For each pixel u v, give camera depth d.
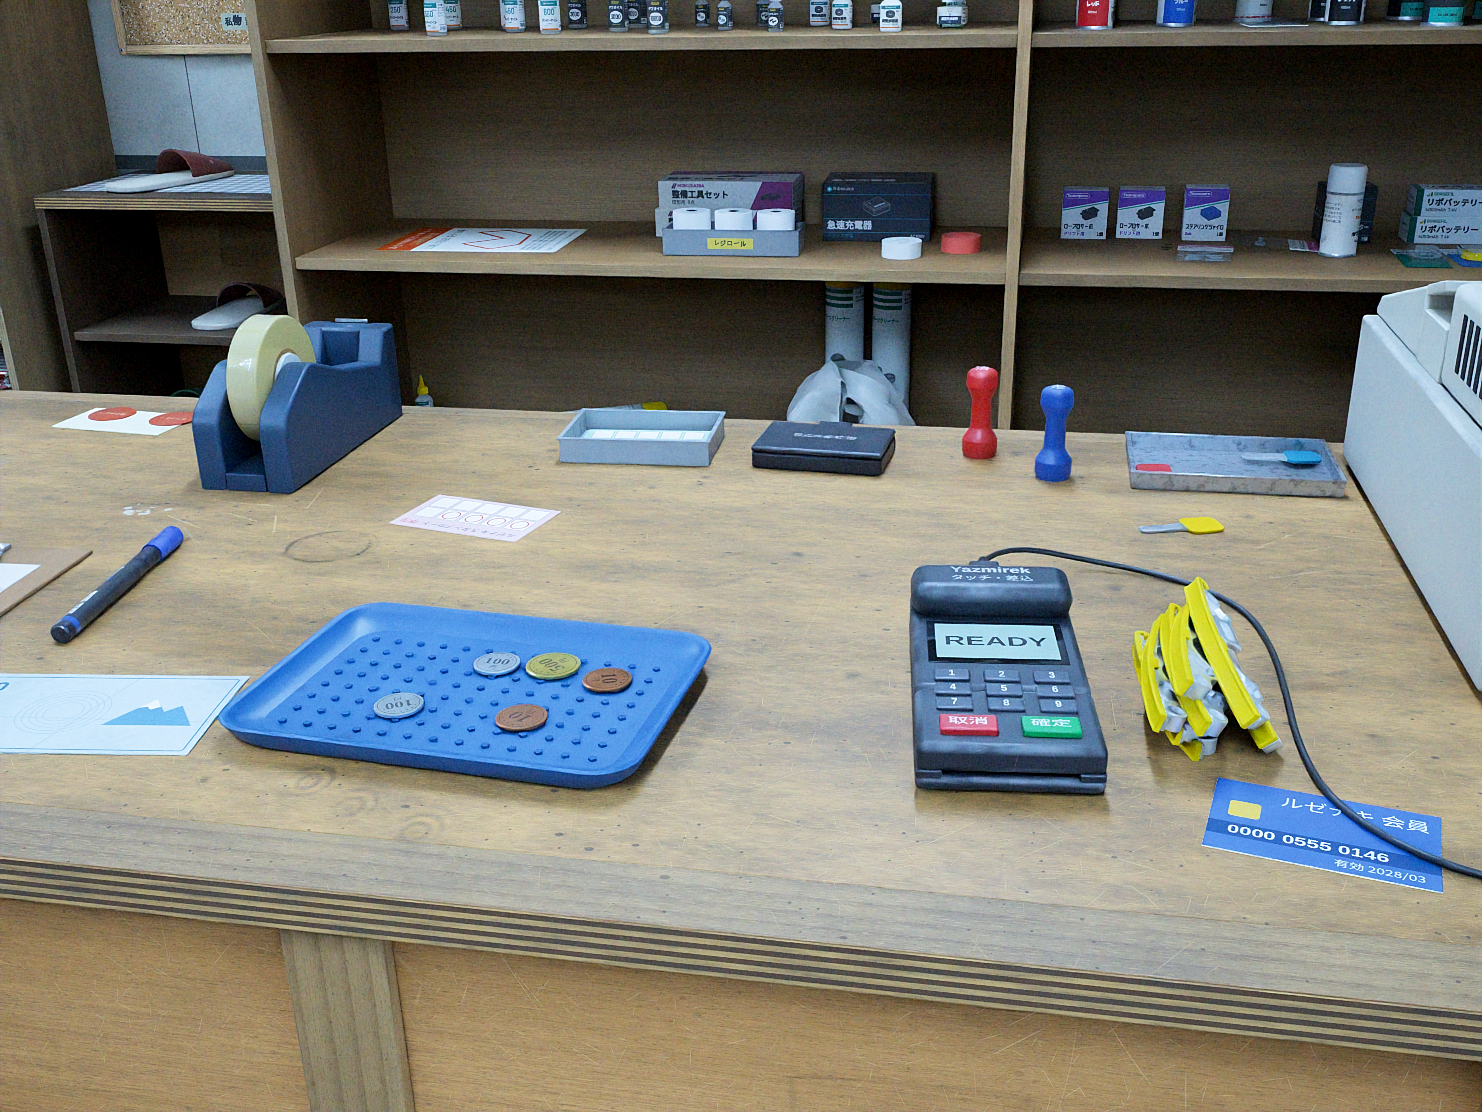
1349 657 0.714
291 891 0.554
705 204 2.354
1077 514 0.901
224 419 0.962
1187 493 0.933
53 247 2.431
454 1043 0.595
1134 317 2.438
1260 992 0.490
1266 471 0.966
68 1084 0.649
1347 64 2.231
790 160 2.446
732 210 2.240
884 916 0.529
